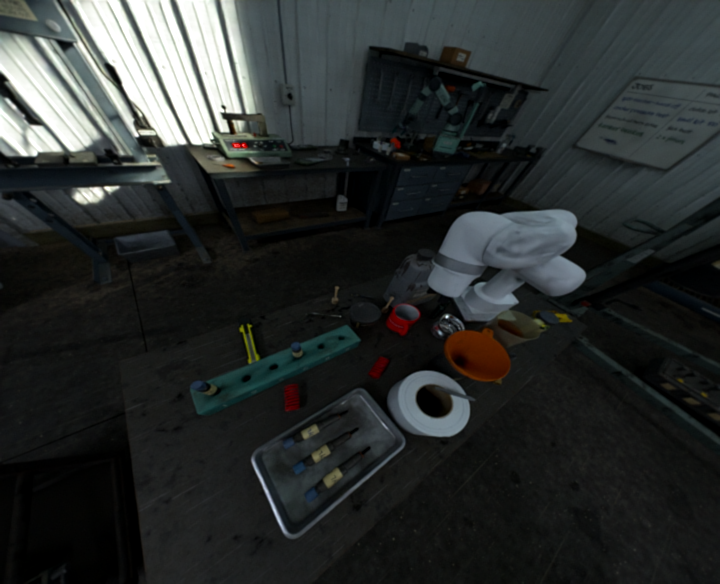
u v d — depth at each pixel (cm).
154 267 179.6
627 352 183.4
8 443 96.4
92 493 79.8
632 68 245.2
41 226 172.4
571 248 307.9
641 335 181.7
